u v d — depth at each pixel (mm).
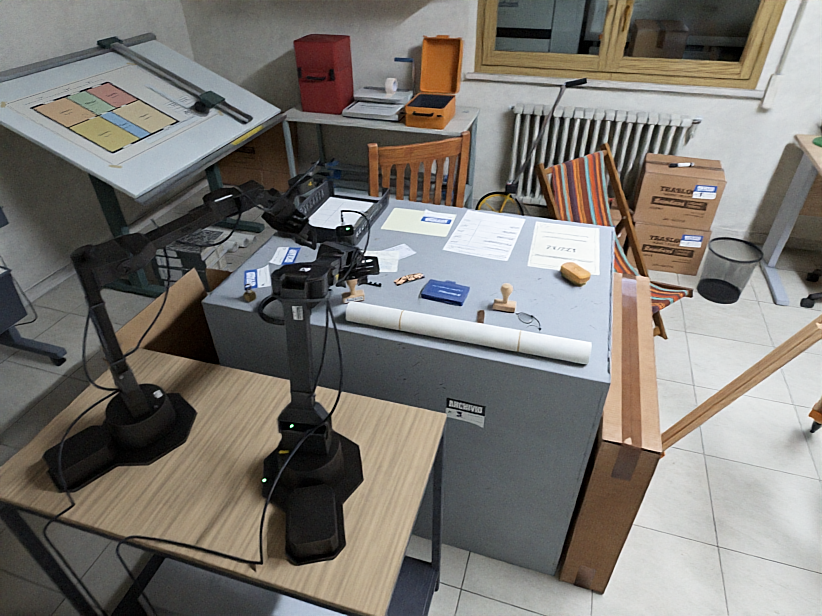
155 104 2856
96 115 2605
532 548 1683
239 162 4162
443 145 2215
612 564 1586
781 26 2777
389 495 1066
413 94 3387
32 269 3003
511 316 1421
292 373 979
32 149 2885
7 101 2431
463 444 1499
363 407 1257
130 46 3161
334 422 1221
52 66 2728
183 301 2116
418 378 1402
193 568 1521
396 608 1522
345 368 1469
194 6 3698
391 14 3332
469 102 3492
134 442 1146
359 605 897
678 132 3211
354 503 1052
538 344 1262
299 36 3590
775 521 1881
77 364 2595
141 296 3052
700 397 2362
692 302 2932
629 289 1825
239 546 984
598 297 1485
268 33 3645
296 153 4009
